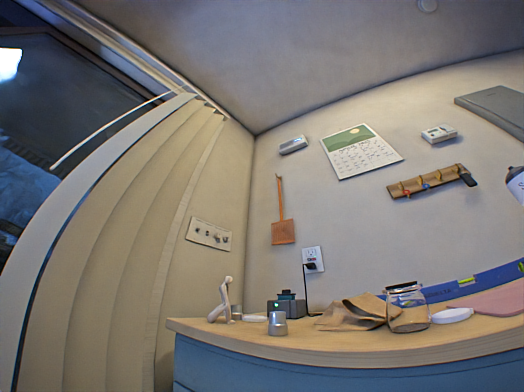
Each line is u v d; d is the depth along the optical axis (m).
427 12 0.364
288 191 0.861
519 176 0.123
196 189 0.707
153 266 0.367
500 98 0.344
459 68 0.610
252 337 0.186
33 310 0.132
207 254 0.604
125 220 0.378
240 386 0.129
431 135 0.531
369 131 0.781
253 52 0.853
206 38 0.734
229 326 0.255
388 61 0.812
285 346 0.148
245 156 1.196
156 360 0.258
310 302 0.482
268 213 0.844
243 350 0.164
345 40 0.724
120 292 0.293
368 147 0.727
